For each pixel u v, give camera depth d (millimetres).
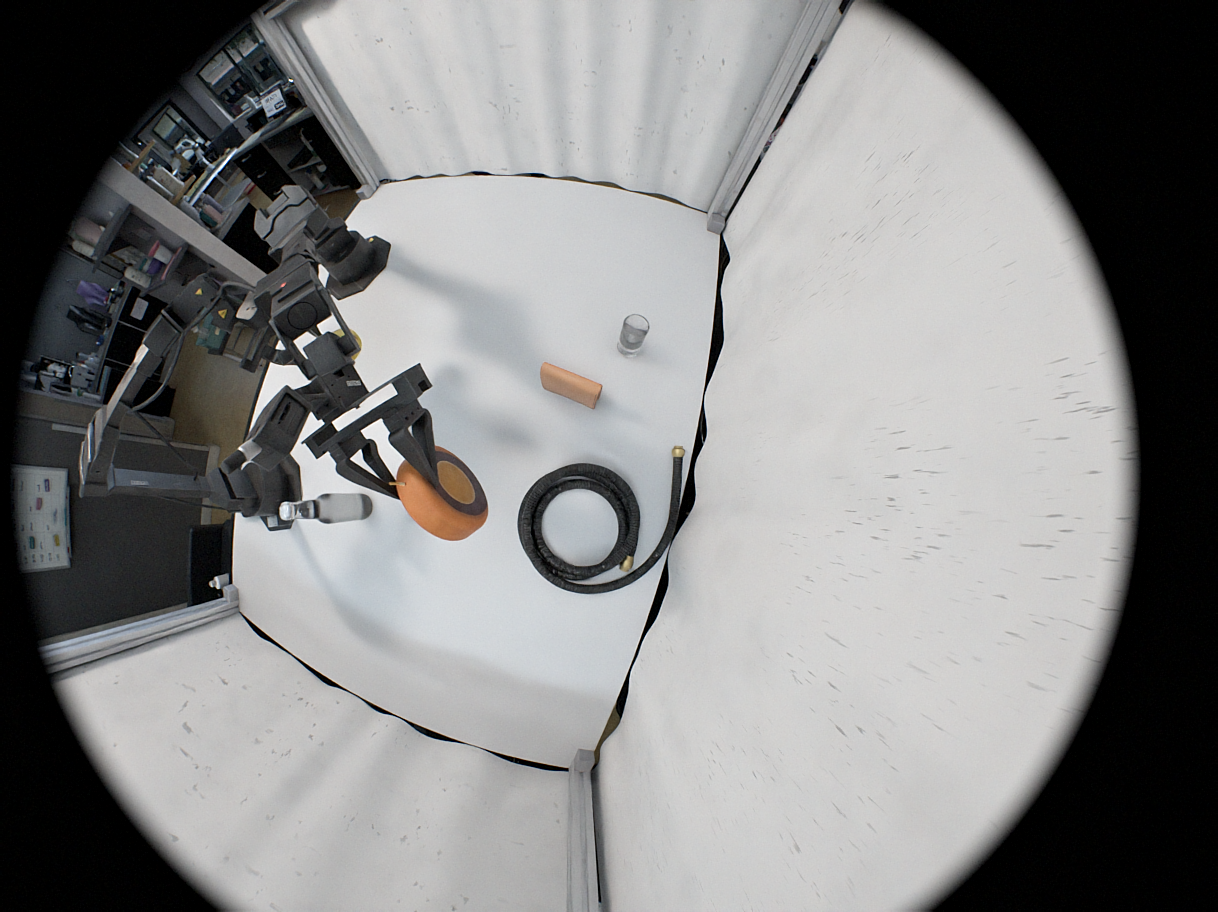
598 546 502
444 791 336
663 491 508
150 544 749
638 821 241
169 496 224
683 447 513
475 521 305
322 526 500
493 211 546
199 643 306
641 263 537
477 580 497
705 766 193
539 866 230
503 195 551
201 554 775
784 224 288
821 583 176
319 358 183
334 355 189
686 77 233
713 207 499
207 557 813
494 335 524
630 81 266
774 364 301
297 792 191
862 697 96
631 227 544
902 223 103
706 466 459
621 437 514
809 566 198
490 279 533
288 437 131
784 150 254
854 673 110
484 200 549
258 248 783
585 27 161
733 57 158
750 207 408
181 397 1357
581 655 490
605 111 351
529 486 508
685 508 749
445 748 450
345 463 227
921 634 82
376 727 425
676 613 424
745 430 367
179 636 268
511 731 477
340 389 191
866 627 120
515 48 210
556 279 533
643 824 225
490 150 475
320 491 504
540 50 213
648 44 178
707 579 342
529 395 517
